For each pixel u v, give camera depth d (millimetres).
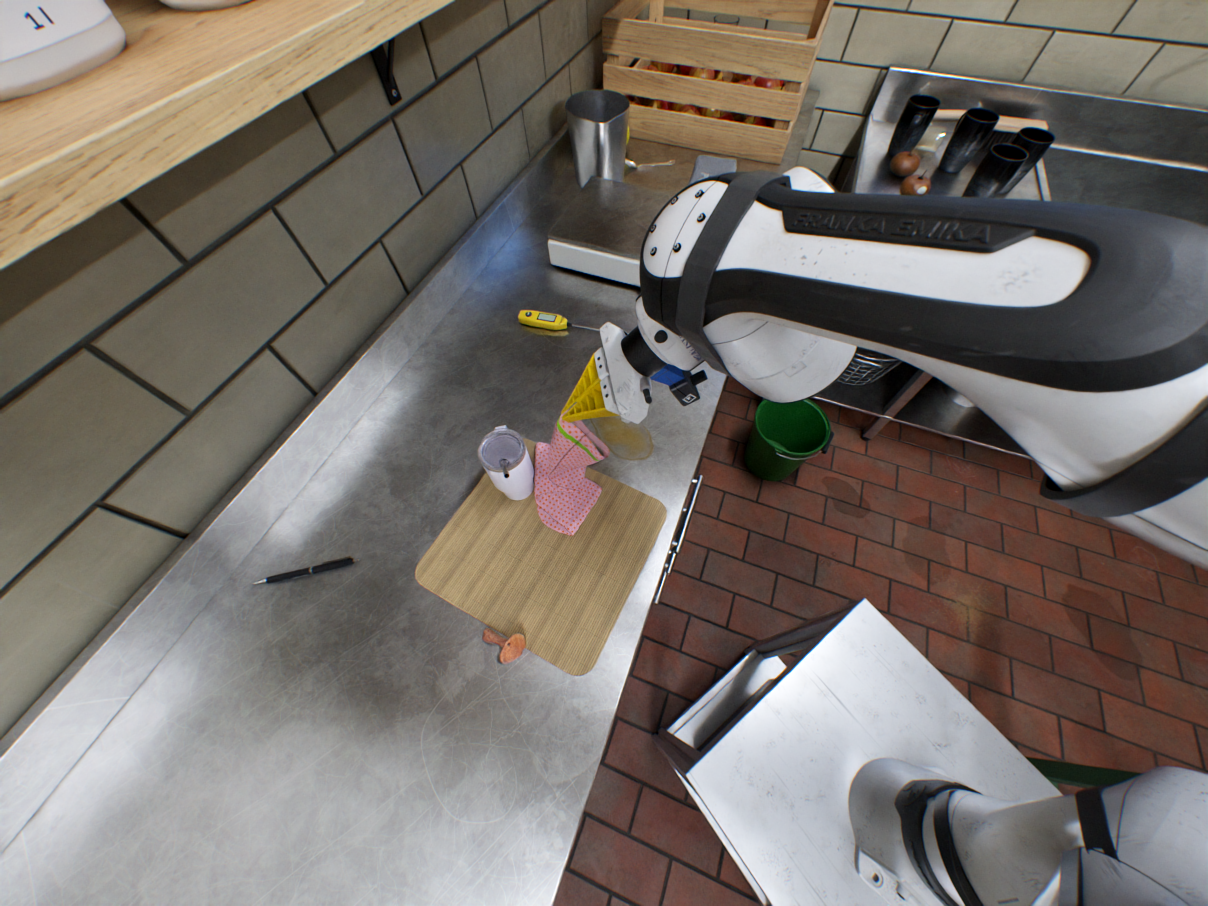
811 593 1453
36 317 375
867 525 1573
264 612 574
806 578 1479
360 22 342
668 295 254
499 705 518
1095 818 346
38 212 222
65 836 460
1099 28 1082
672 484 665
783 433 1699
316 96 531
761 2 1156
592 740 500
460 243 841
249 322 539
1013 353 145
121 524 480
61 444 415
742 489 1649
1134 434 139
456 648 550
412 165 698
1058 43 1125
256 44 294
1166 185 1226
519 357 798
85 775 486
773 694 670
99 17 272
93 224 390
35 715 447
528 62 885
